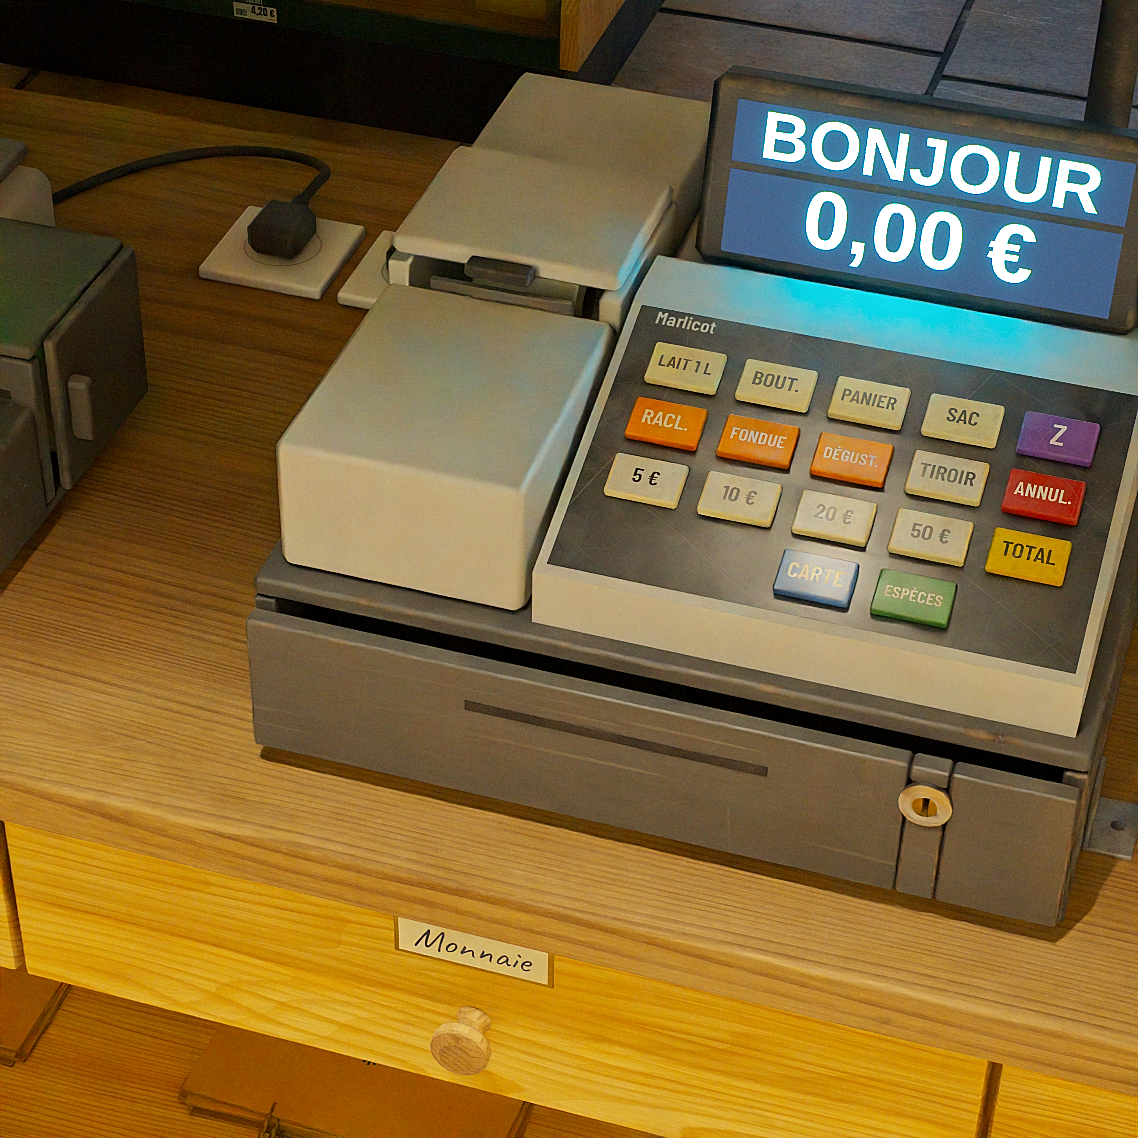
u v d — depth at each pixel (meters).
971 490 1.259
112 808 1.337
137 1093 1.818
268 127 3.710
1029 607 1.227
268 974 1.424
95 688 1.403
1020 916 1.258
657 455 1.292
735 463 1.286
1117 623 1.285
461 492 1.244
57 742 1.370
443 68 3.619
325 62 3.671
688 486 1.280
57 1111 1.805
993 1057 1.250
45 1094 1.817
